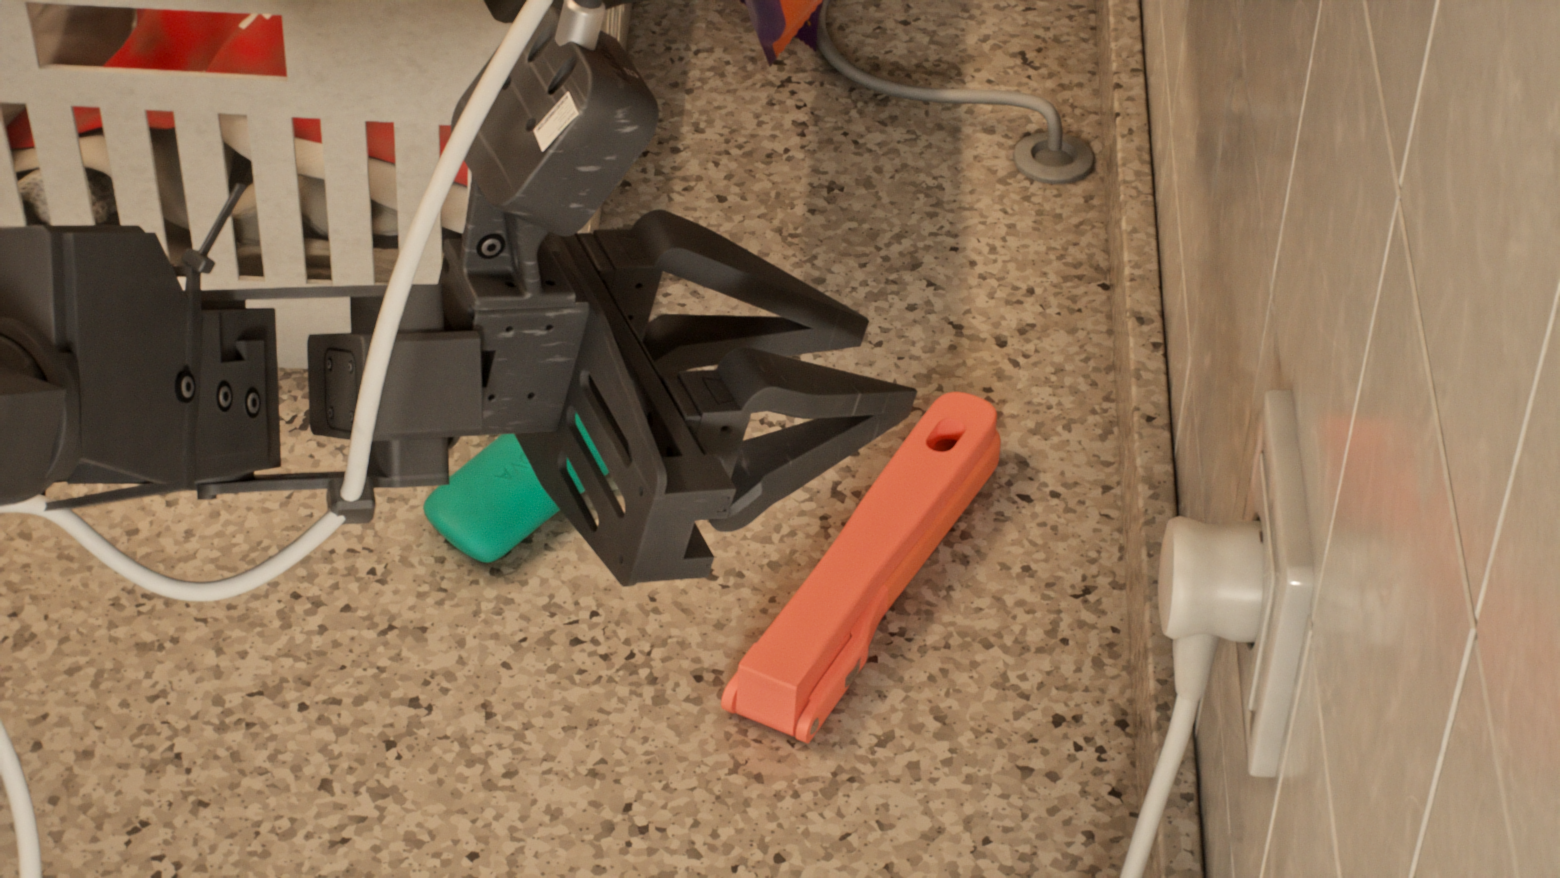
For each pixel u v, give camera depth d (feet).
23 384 2.354
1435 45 2.325
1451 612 2.155
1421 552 2.275
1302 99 2.997
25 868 2.484
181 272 2.594
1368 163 2.598
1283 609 2.796
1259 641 2.899
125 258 2.496
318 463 4.128
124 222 4.102
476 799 3.684
